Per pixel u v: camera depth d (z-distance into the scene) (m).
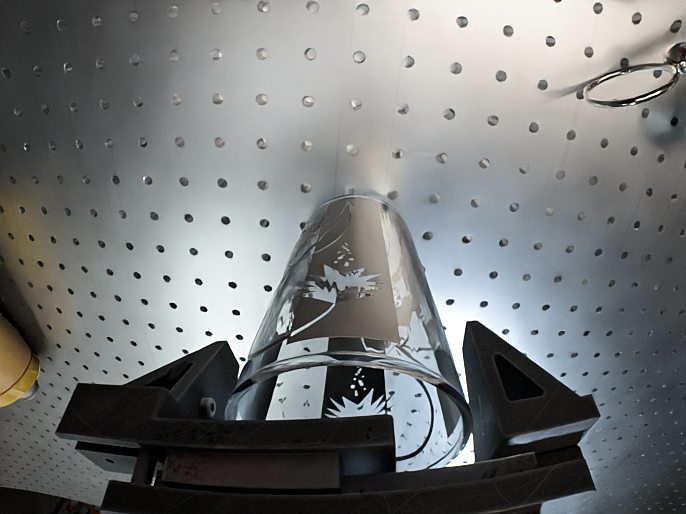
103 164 0.212
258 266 0.248
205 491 0.066
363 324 0.111
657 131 0.184
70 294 0.272
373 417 0.077
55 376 0.338
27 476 0.523
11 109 0.190
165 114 0.196
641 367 0.294
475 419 0.120
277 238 0.236
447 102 0.189
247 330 0.279
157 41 0.174
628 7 0.151
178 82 0.186
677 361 0.291
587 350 0.281
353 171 0.212
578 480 0.059
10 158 0.208
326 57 0.179
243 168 0.213
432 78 0.182
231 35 0.173
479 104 0.188
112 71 0.181
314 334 0.108
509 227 0.225
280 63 0.181
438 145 0.201
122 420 0.080
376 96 0.189
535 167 0.204
